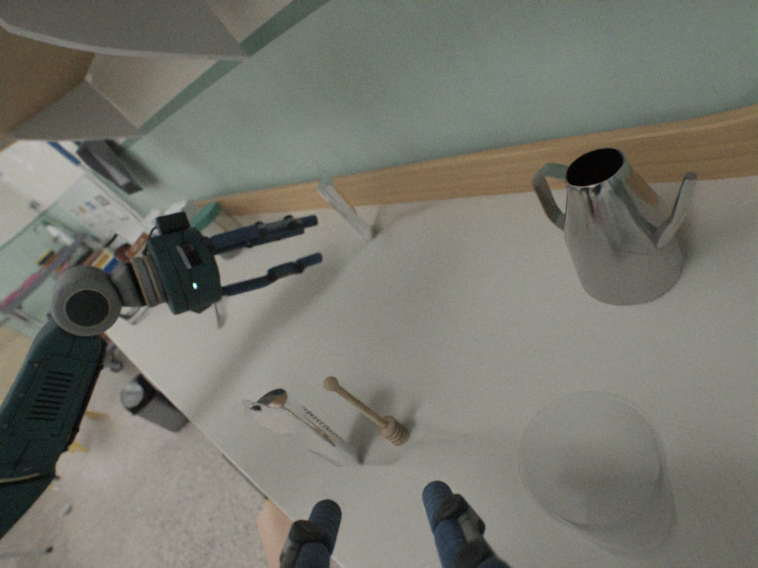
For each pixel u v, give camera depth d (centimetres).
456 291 49.8
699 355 30.6
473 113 53.3
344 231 76.2
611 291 35.8
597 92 42.5
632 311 35.9
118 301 48.3
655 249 32.4
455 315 47.4
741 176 37.6
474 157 54.4
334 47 56.2
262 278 59.0
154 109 100.8
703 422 27.9
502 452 34.8
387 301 56.1
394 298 55.7
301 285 72.6
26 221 455.9
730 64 35.2
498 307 44.6
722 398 28.1
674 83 38.0
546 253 45.6
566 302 40.3
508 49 43.9
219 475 200.0
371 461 41.5
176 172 129.4
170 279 49.6
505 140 54.1
